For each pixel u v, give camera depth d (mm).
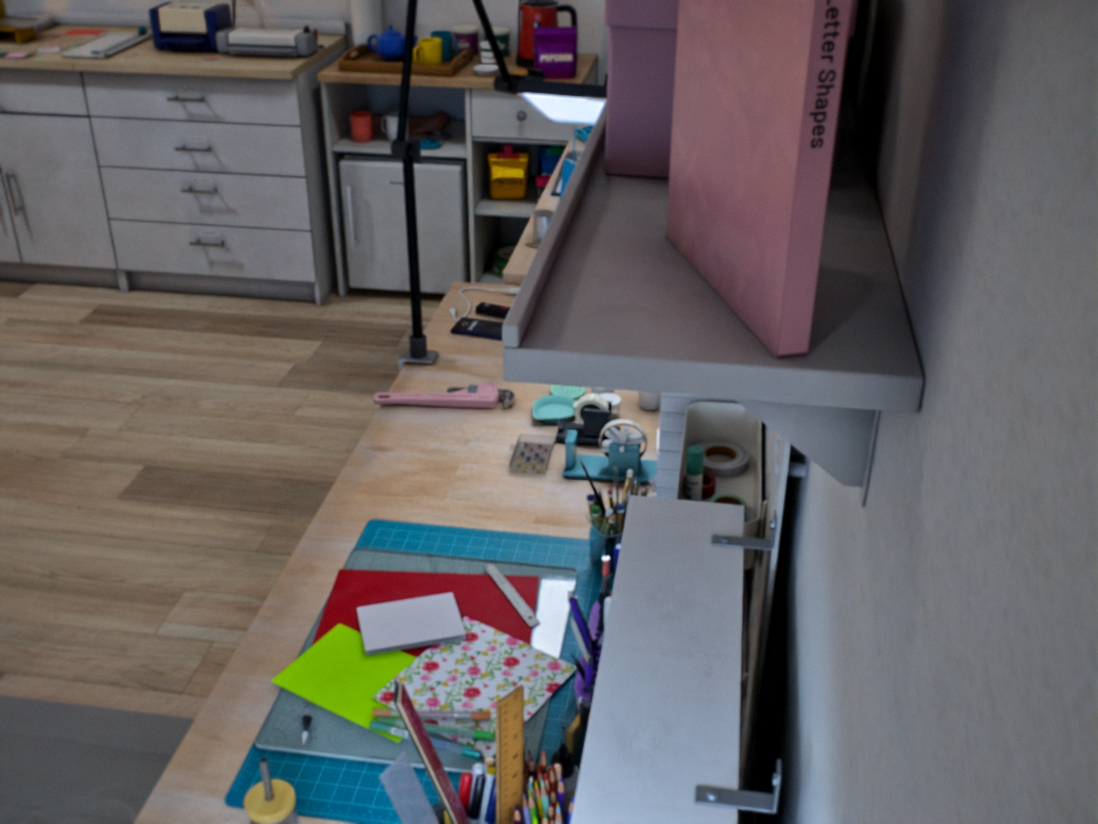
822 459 681
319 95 4321
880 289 606
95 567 3057
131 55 4222
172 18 4223
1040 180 356
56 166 4386
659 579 1070
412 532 1889
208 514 3273
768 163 519
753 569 1456
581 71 4205
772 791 1191
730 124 558
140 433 3662
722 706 927
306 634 1673
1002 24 425
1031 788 315
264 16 4587
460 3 4445
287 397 3871
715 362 532
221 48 4227
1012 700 341
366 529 1895
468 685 1569
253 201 4328
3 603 2926
